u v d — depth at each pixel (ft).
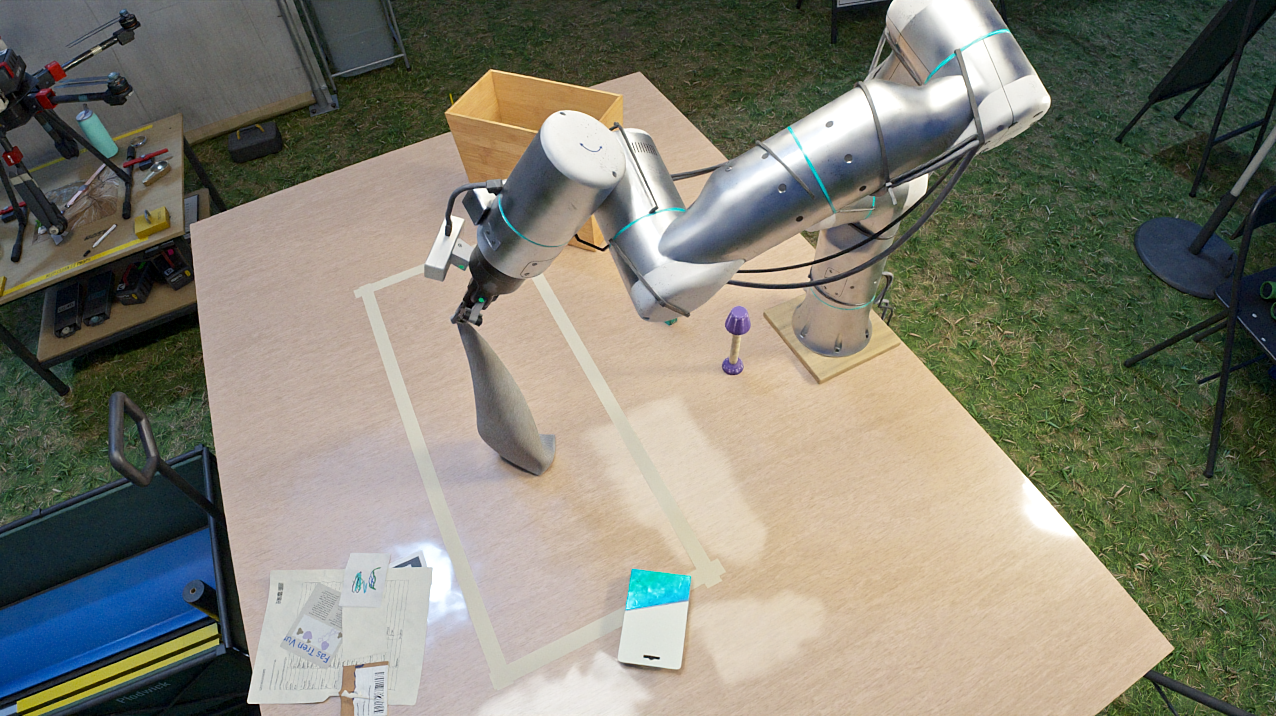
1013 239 8.759
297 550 3.809
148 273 8.064
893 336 4.478
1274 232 8.696
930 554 3.643
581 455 4.112
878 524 3.764
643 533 3.801
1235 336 7.644
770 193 2.291
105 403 7.791
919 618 3.442
